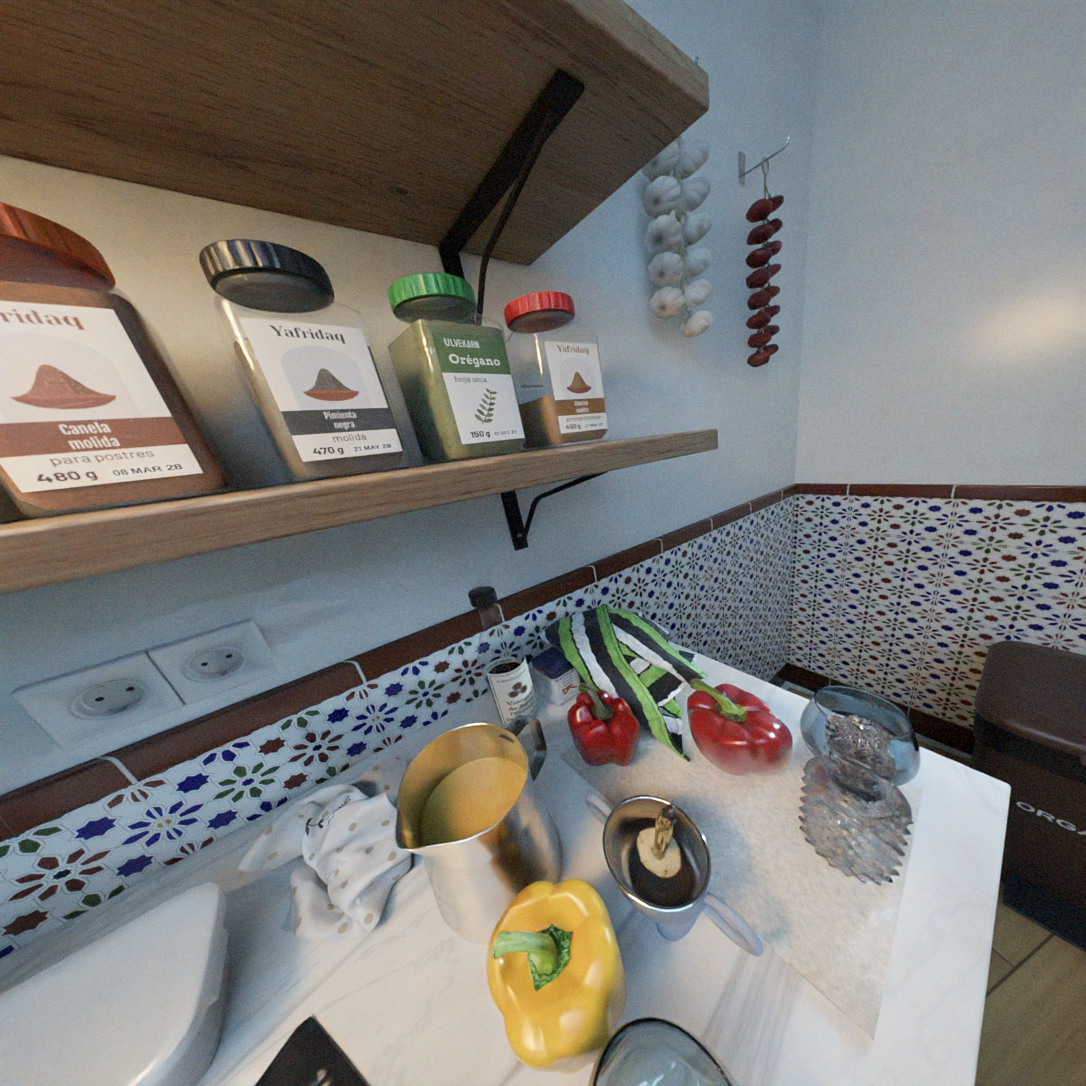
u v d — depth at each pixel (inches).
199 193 11.33
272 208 12.35
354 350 9.69
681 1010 8.78
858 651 45.93
